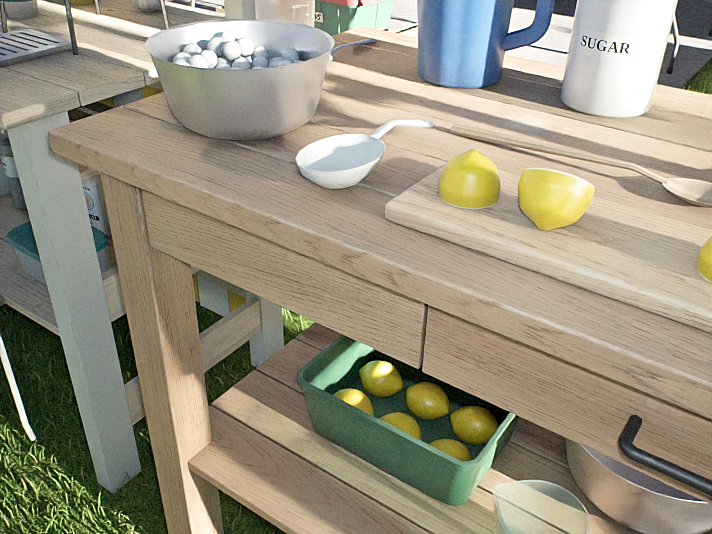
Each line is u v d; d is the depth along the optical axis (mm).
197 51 820
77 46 1131
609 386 536
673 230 586
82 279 1094
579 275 535
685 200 657
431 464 943
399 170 717
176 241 793
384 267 575
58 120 969
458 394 1132
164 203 775
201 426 1036
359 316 669
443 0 882
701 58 3912
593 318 509
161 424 1005
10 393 1534
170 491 1088
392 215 617
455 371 624
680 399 469
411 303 622
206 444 1062
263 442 1070
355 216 632
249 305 1493
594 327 500
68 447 1395
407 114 854
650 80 841
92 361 1168
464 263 569
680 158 759
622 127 833
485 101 900
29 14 1286
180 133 787
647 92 849
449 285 544
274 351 1623
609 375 494
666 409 516
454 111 867
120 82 1009
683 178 690
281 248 693
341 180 642
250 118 733
